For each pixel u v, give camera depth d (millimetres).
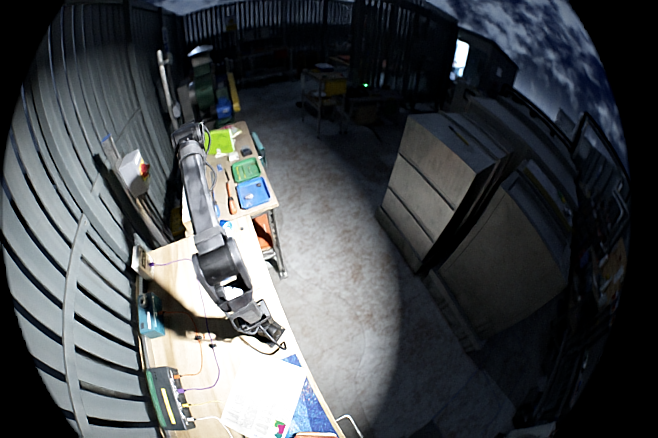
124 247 685
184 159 358
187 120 2341
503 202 777
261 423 405
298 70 4677
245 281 337
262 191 1073
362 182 2296
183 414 335
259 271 752
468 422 689
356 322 1370
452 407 833
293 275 1599
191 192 335
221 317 629
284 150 2636
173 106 1447
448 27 2666
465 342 1121
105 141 446
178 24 2548
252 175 1151
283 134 2893
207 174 1161
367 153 2659
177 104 1466
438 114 1355
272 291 710
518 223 698
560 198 704
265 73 4245
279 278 1577
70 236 343
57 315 156
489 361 998
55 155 238
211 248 306
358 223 1939
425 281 1520
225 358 537
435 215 1281
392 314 1398
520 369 813
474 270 1049
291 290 1519
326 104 2598
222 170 1183
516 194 820
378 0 2048
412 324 1334
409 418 858
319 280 1580
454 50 3101
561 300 1061
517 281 718
